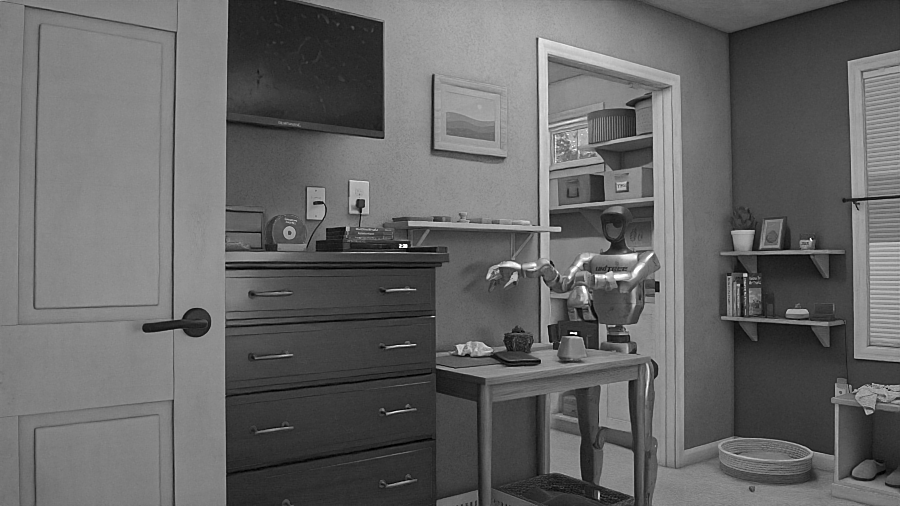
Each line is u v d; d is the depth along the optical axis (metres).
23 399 1.293
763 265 3.911
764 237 3.815
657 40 3.682
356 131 2.435
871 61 3.435
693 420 3.799
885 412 3.353
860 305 3.471
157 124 1.459
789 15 3.778
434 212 2.794
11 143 1.290
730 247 4.047
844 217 3.554
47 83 1.332
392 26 2.695
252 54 2.215
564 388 2.378
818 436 3.642
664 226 3.759
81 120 1.369
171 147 1.482
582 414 2.877
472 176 2.913
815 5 3.621
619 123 4.397
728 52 4.089
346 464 2.026
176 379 1.469
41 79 1.325
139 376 1.424
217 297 1.528
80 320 1.366
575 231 5.064
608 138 4.411
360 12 2.612
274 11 2.262
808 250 3.508
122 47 1.418
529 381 2.282
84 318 1.371
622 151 4.710
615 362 2.494
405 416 2.151
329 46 2.379
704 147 3.913
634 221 4.619
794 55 3.771
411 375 2.330
